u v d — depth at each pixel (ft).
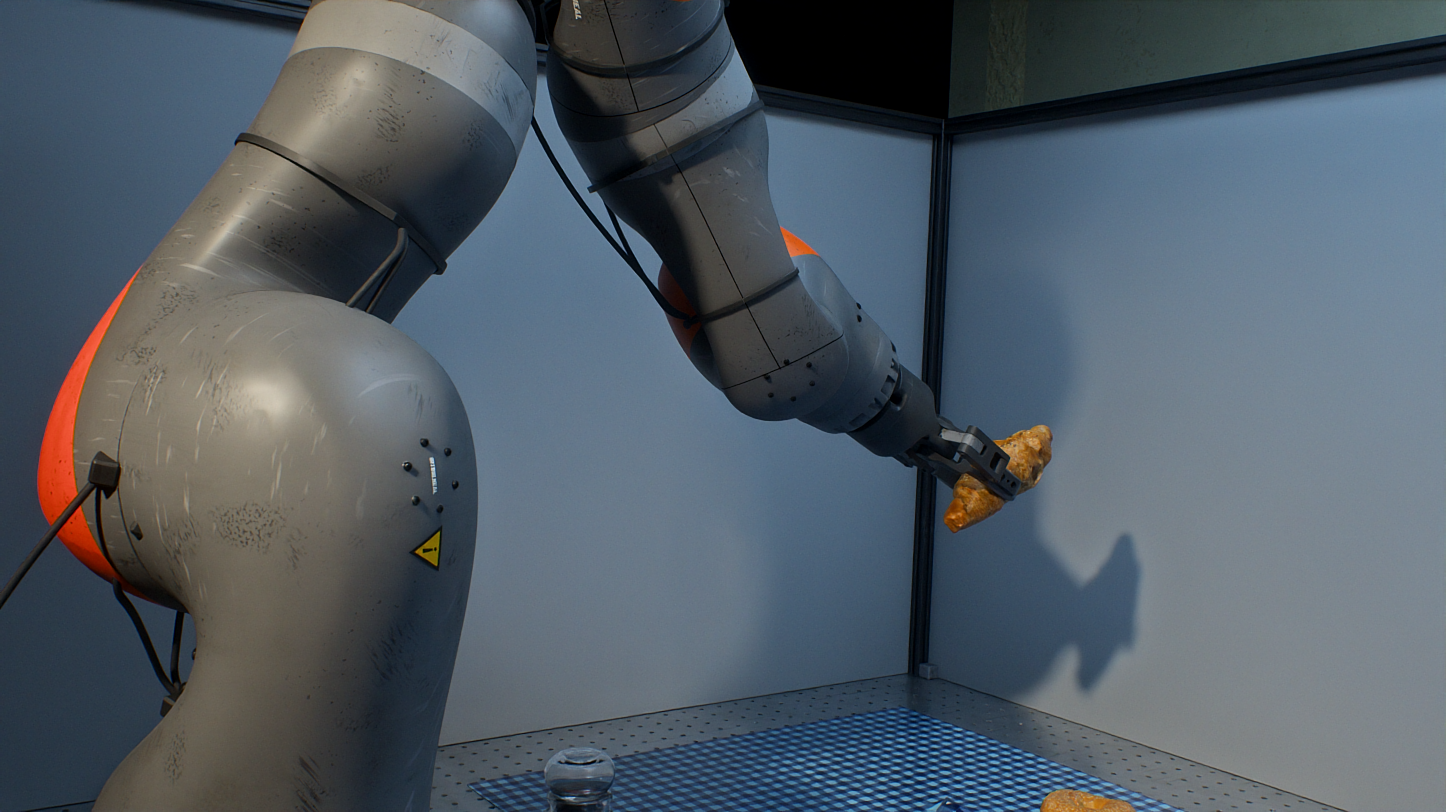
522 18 2.366
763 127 2.978
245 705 1.900
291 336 1.955
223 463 1.869
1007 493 3.723
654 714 4.961
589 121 2.815
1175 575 4.702
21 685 3.705
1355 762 4.151
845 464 5.467
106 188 3.755
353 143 2.166
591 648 4.798
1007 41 6.107
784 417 3.232
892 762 4.485
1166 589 4.733
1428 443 3.970
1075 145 5.085
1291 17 4.917
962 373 5.576
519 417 4.569
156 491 1.901
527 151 4.524
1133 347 4.857
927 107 42.090
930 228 5.648
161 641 3.918
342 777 1.972
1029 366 5.270
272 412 1.880
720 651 5.144
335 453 1.883
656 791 4.101
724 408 5.084
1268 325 4.408
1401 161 4.042
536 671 4.670
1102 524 4.968
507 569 4.578
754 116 2.937
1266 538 4.409
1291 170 4.342
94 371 2.042
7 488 3.654
